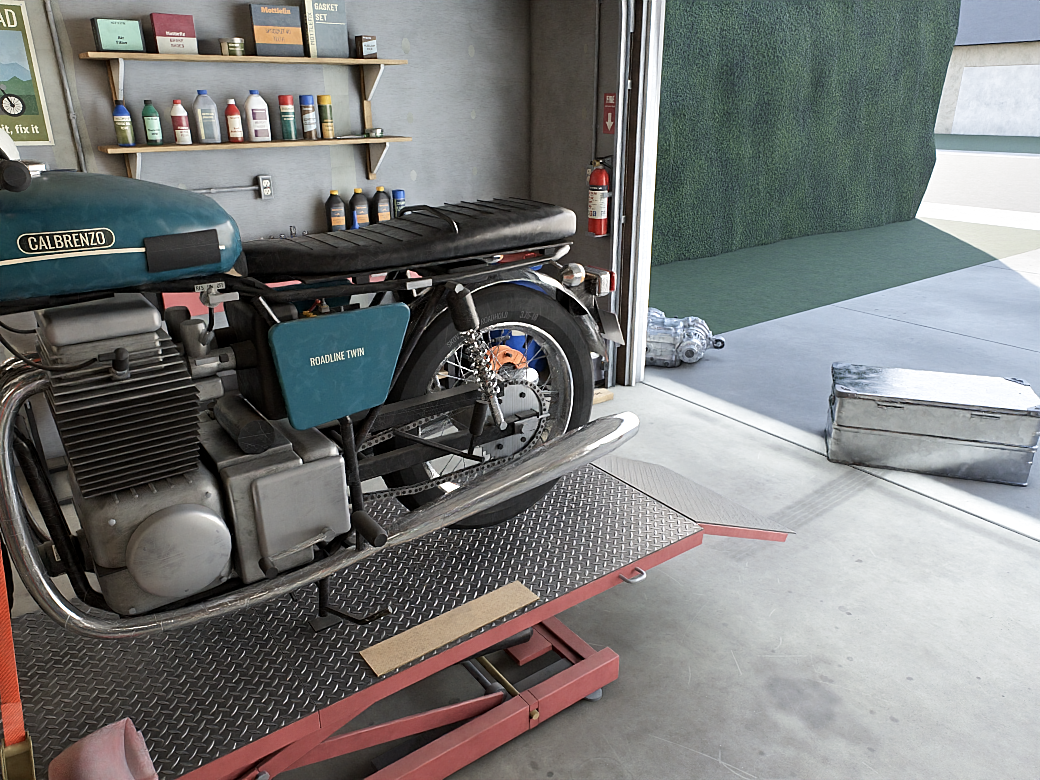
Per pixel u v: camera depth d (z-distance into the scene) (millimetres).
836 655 2305
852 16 8038
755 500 3173
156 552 1338
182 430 1376
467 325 1635
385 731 1818
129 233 1216
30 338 3402
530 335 1944
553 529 2075
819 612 2493
